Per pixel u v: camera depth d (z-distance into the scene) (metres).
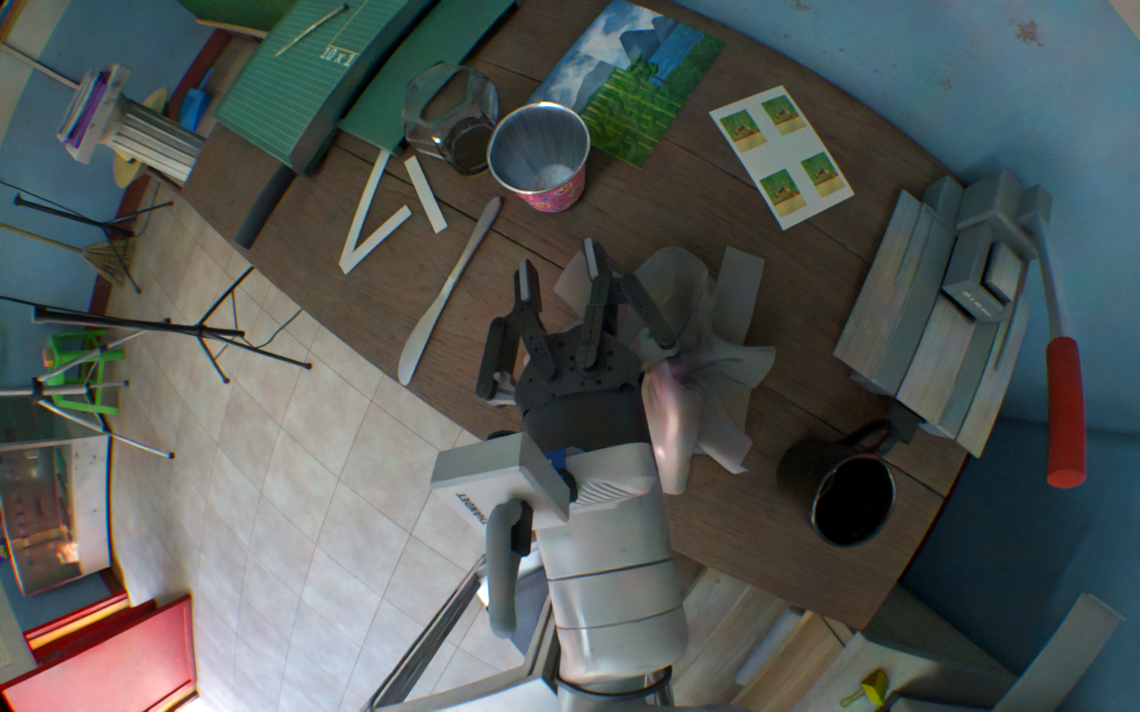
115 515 1.163
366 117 0.399
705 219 0.417
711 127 0.420
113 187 0.994
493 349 0.290
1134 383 0.406
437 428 1.185
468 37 0.402
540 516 0.140
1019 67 0.232
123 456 1.176
